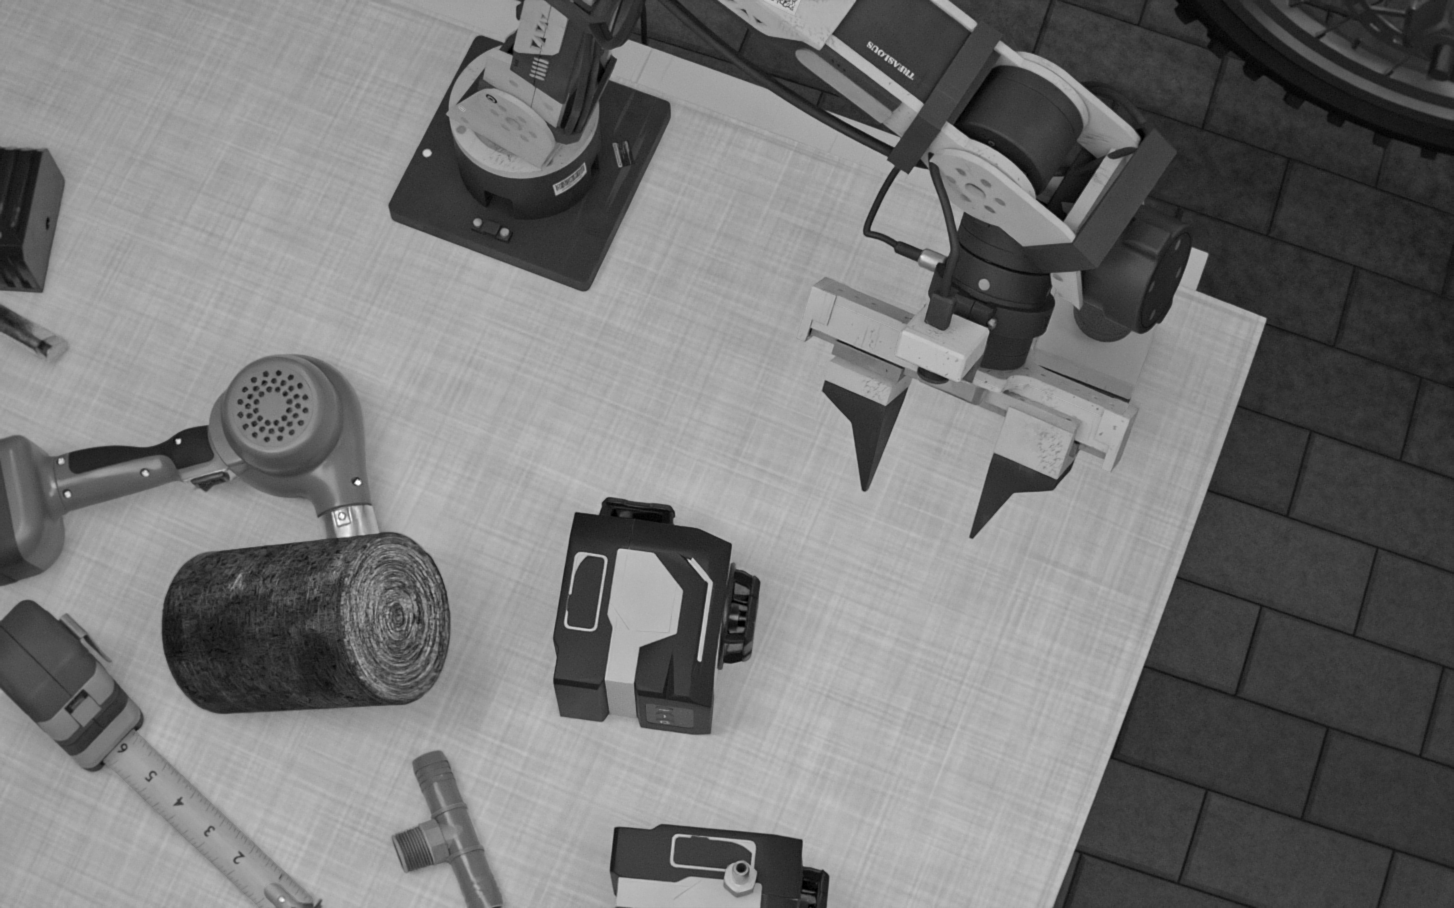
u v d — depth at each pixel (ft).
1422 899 7.796
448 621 4.764
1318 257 8.578
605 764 4.939
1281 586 8.162
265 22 5.511
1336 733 7.990
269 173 5.380
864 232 4.408
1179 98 8.785
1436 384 8.422
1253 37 8.186
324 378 4.914
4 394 5.196
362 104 5.440
